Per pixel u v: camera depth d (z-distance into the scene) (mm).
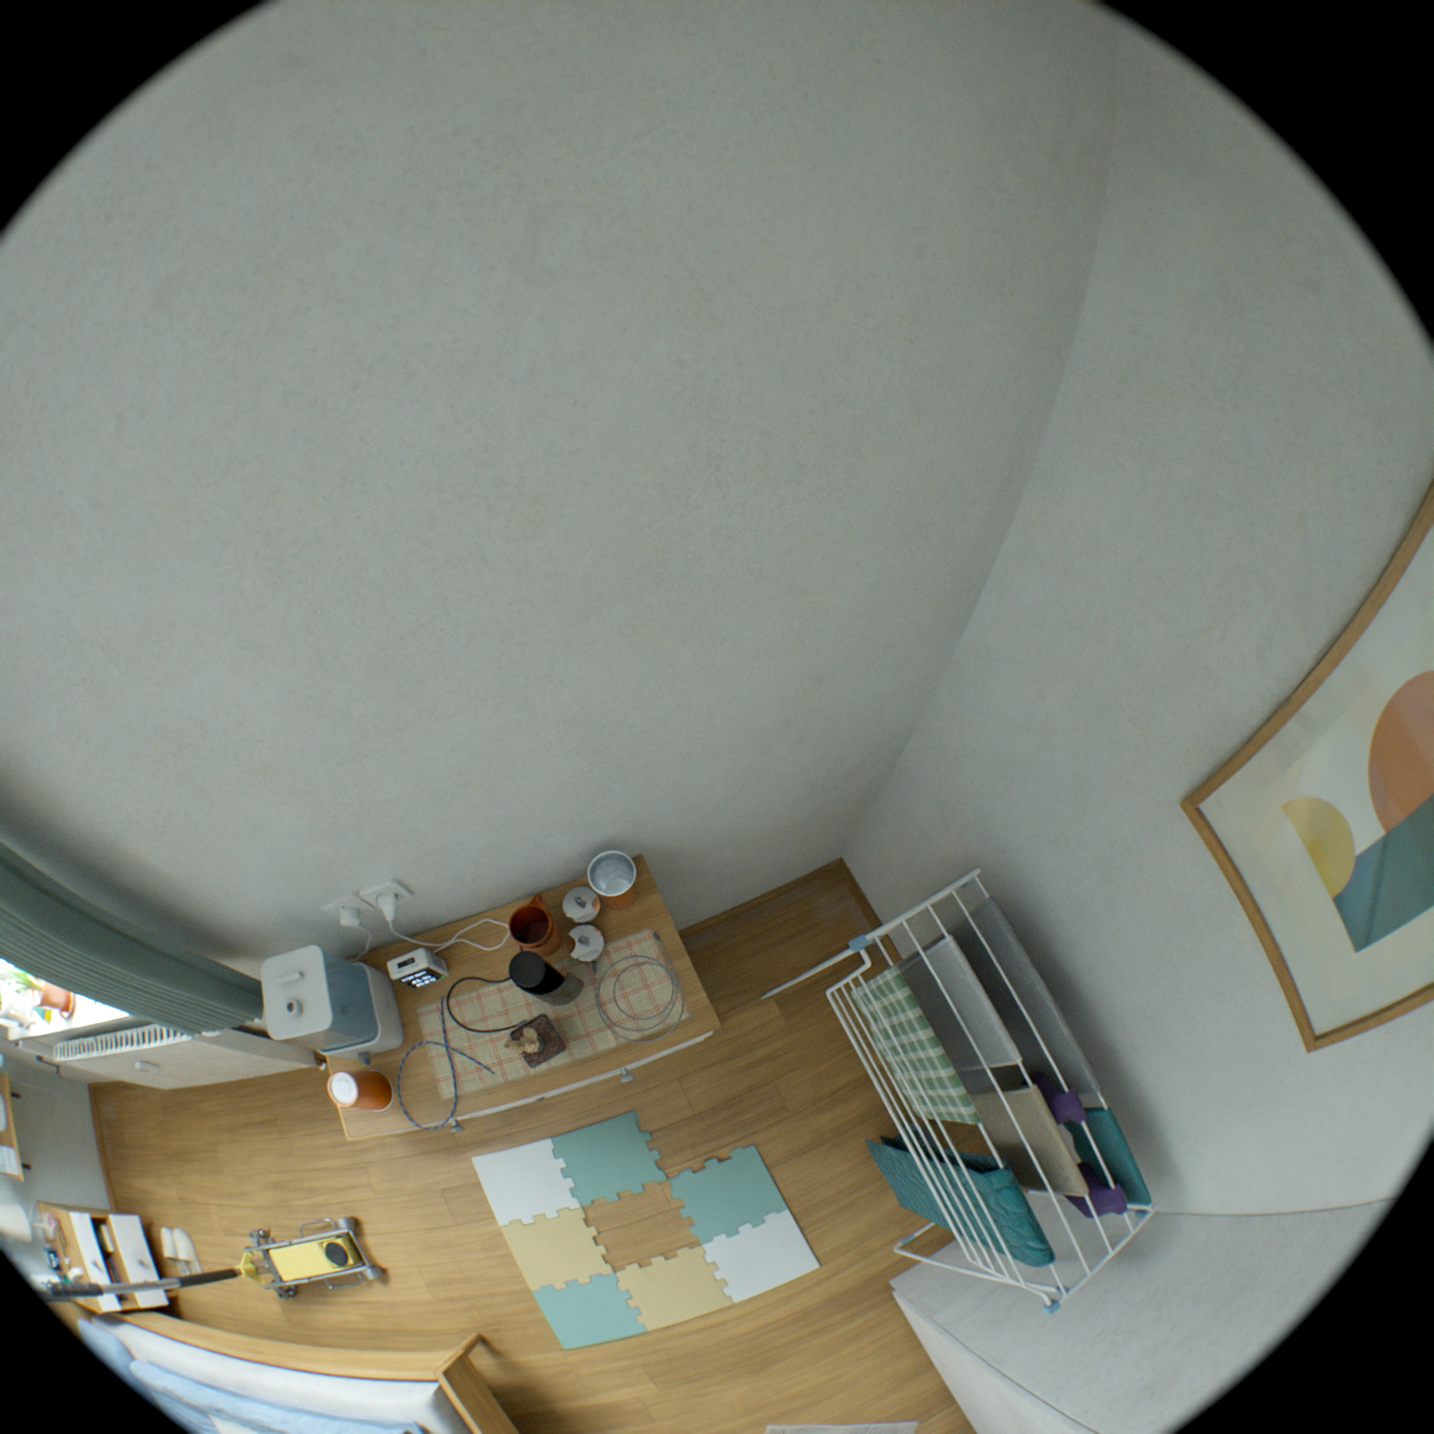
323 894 765
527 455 411
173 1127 1112
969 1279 807
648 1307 1005
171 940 657
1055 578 717
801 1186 1267
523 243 262
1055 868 902
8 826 306
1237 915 485
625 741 797
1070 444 578
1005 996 920
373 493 370
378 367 292
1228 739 480
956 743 1117
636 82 170
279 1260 824
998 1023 784
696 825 1132
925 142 237
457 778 699
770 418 471
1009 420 571
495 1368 798
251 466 293
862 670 924
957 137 229
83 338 120
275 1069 1217
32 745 290
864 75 175
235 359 223
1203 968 552
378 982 874
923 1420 573
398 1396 462
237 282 179
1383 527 164
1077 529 637
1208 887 543
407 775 650
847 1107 1418
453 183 201
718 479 510
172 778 452
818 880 1899
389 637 487
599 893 966
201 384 219
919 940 1519
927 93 186
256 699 452
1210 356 297
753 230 305
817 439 511
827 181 273
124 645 317
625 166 232
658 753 858
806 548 637
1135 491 510
